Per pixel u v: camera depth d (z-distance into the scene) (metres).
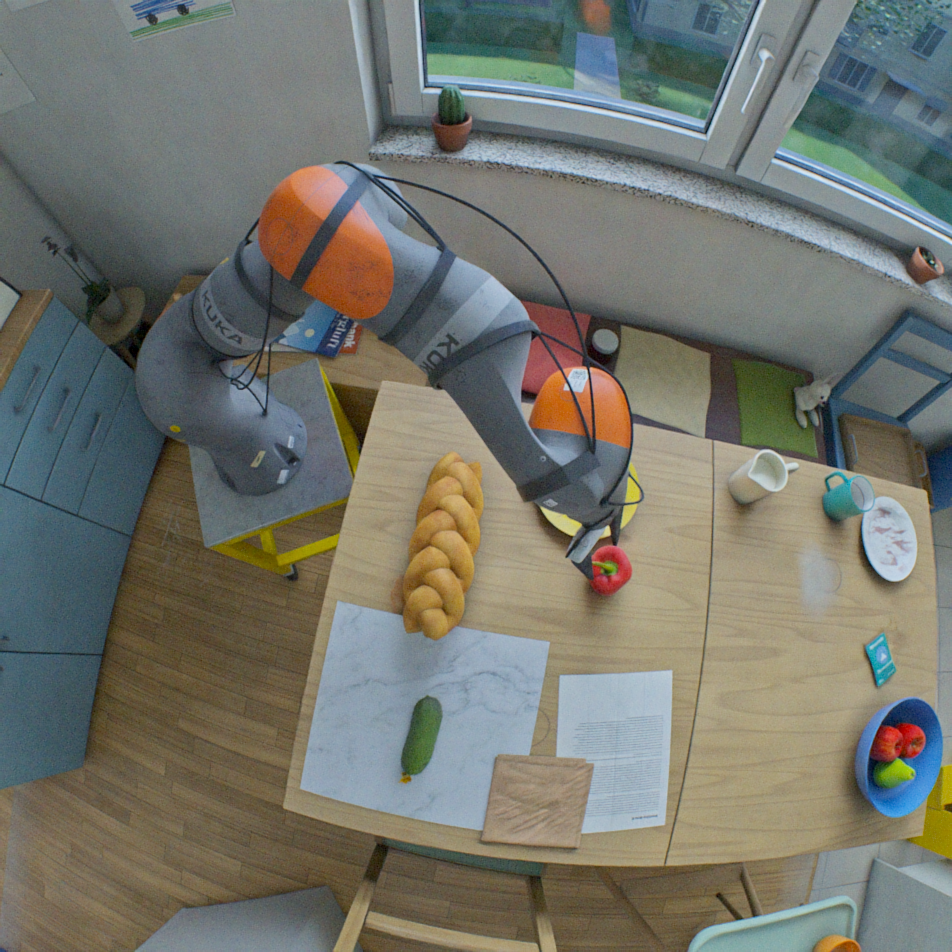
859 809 0.610
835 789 0.633
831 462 1.247
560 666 0.750
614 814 0.652
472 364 0.482
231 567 1.533
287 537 1.575
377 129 0.941
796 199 0.886
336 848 1.198
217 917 0.986
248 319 0.545
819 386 1.132
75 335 1.077
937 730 0.591
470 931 1.090
